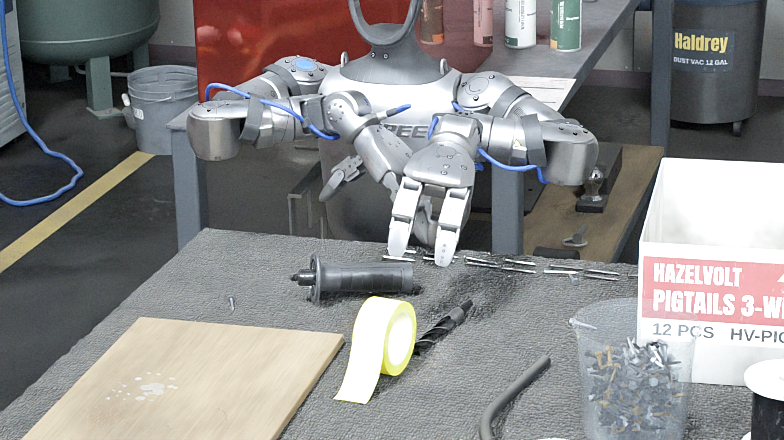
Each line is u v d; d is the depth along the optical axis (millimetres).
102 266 4948
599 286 2336
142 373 2090
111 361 2122
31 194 5514
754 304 2014
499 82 2466
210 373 2086
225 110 2415
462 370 2108
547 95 3559
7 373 4317
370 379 2052
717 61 5780
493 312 2267
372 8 3260
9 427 1997
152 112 5787
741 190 2282
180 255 2469
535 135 2315
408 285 2307
